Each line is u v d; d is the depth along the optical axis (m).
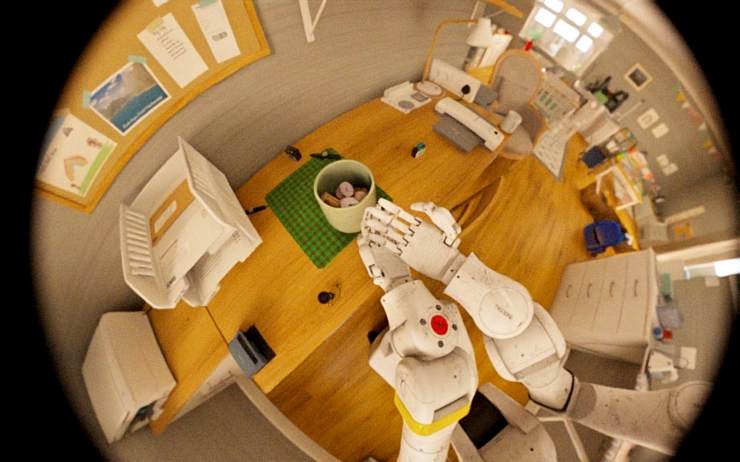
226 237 0.251
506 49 2.412
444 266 0.238
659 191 1.437
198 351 0.321
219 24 0.128
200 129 0.267
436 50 0.619
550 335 0.132
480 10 0.471
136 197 0.202
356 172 0.387
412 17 0.389
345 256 0.452
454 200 0.528
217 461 0.278
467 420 0.292
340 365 0.976
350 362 0.988
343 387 0.930
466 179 0.558
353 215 0.342
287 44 0.268
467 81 0.624
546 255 1.329
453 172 0.561
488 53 2.170
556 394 0.163
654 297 0.380
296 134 0.543
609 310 0.627
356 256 0.454
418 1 0.331
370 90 0.619
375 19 0.338
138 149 0.159
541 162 1.718
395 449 0.797
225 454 0.333
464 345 0.729
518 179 1.556
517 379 0.155
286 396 0.861
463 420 0.297
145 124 0.144
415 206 0.250
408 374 0.164
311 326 0.393
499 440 0.216
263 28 0.198
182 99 0.179
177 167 0.256
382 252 0.296
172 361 0.288
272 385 0.332
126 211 0.172
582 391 0.168
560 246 1.379
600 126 1.884
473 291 0.185
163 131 0.190
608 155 1.353
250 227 0.337
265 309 0.391
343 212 0.322
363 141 0.569
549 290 1.231
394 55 0.521
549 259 1.321
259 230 0.450
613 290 0.670
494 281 0.175
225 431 0.433
